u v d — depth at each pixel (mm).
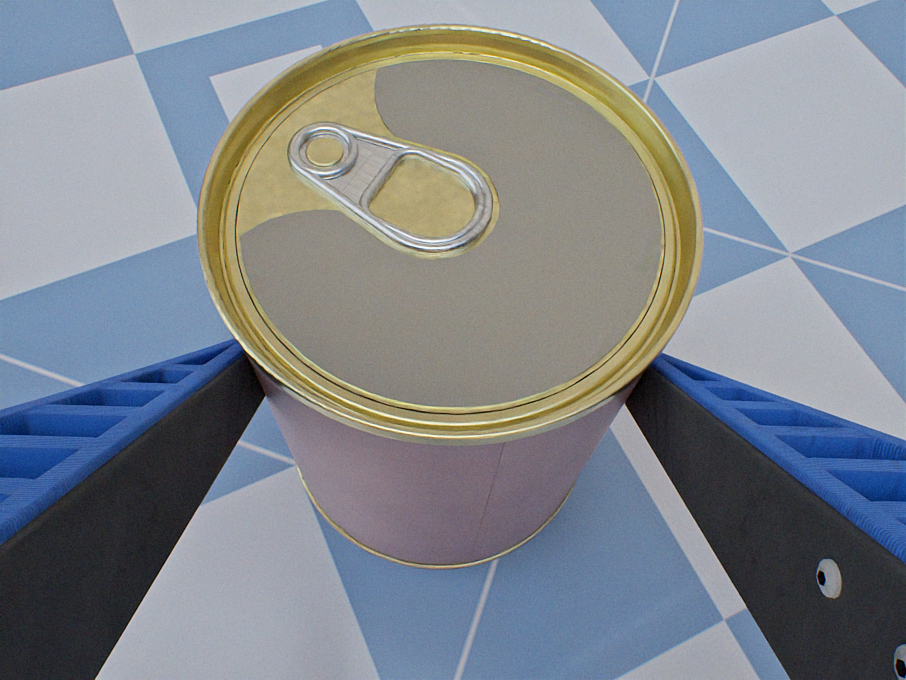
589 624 174
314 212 115
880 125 247
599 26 263
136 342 201
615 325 108
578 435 113
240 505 183
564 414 99
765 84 253
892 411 202
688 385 101
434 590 176
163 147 231
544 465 119
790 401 95
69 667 59
